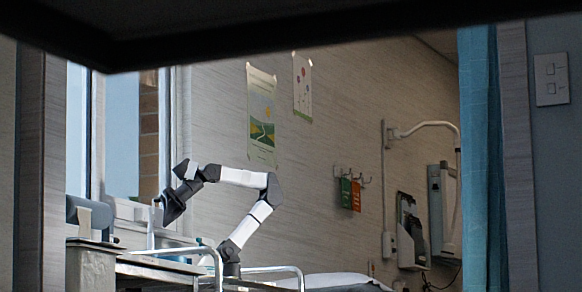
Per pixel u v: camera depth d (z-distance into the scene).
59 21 1.040
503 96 3.197
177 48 1.081
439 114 8.738
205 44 1.072
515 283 3.114
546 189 3.133
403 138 8.097
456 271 8.738
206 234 5.810
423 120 8.449
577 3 0.959
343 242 7.131
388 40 8.031
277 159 6.512
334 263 6.999
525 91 3.178
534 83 3.185
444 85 8.887
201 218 5.784
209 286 4.775
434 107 8.662
